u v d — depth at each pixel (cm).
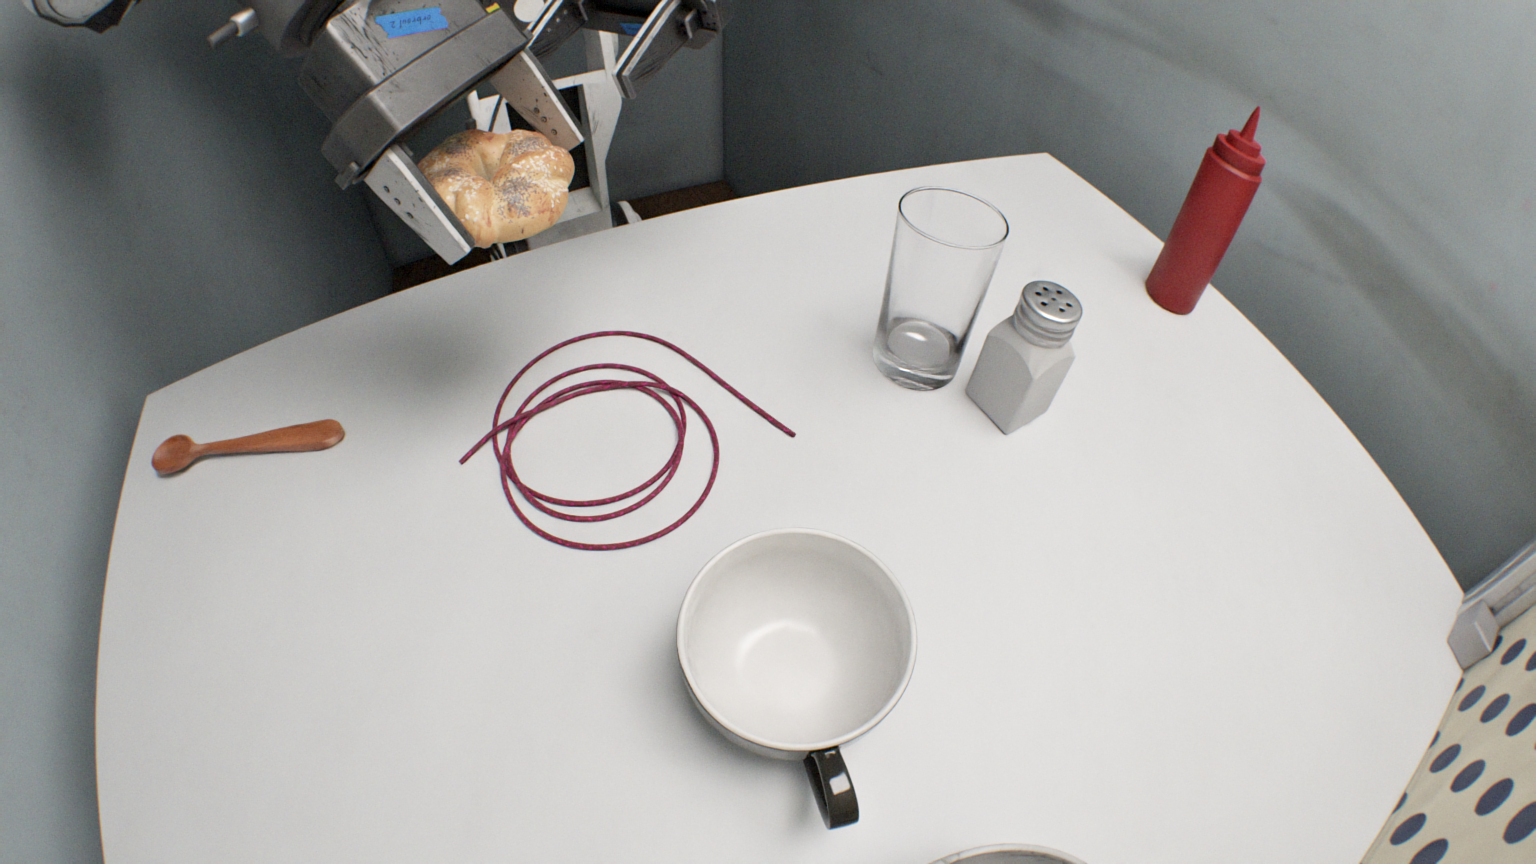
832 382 42.7
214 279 63.8
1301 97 41.4
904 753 27.6
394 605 31.6
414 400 41.2
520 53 26.8
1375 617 29.6
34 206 27.0
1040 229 56.4
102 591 31.3
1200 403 42.4
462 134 29.2
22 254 25.8
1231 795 24.2
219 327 63.7
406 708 27.9
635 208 199.6
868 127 120.7
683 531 35.4
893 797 26.2
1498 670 19.9
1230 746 26.0
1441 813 15.5
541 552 34.2
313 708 27.2
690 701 29.2
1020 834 24.6
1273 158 47.9
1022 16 72.7
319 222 114.2
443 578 32.9
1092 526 35.6
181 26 52.1
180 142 55.1
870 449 39.2
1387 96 31.9
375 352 44.3
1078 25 64.8
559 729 28.0
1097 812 24.8
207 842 20.8
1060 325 33.4
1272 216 50.8
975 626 31.7
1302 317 51.1
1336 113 38.4
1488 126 22.4
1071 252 54.2
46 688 21.2
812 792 26.4
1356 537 34.0
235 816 22.3
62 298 31.8
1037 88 76.6
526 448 38.8
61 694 22.5
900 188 59.8
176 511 34.2
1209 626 30.8
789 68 141.2
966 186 60.9
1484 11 17.1
